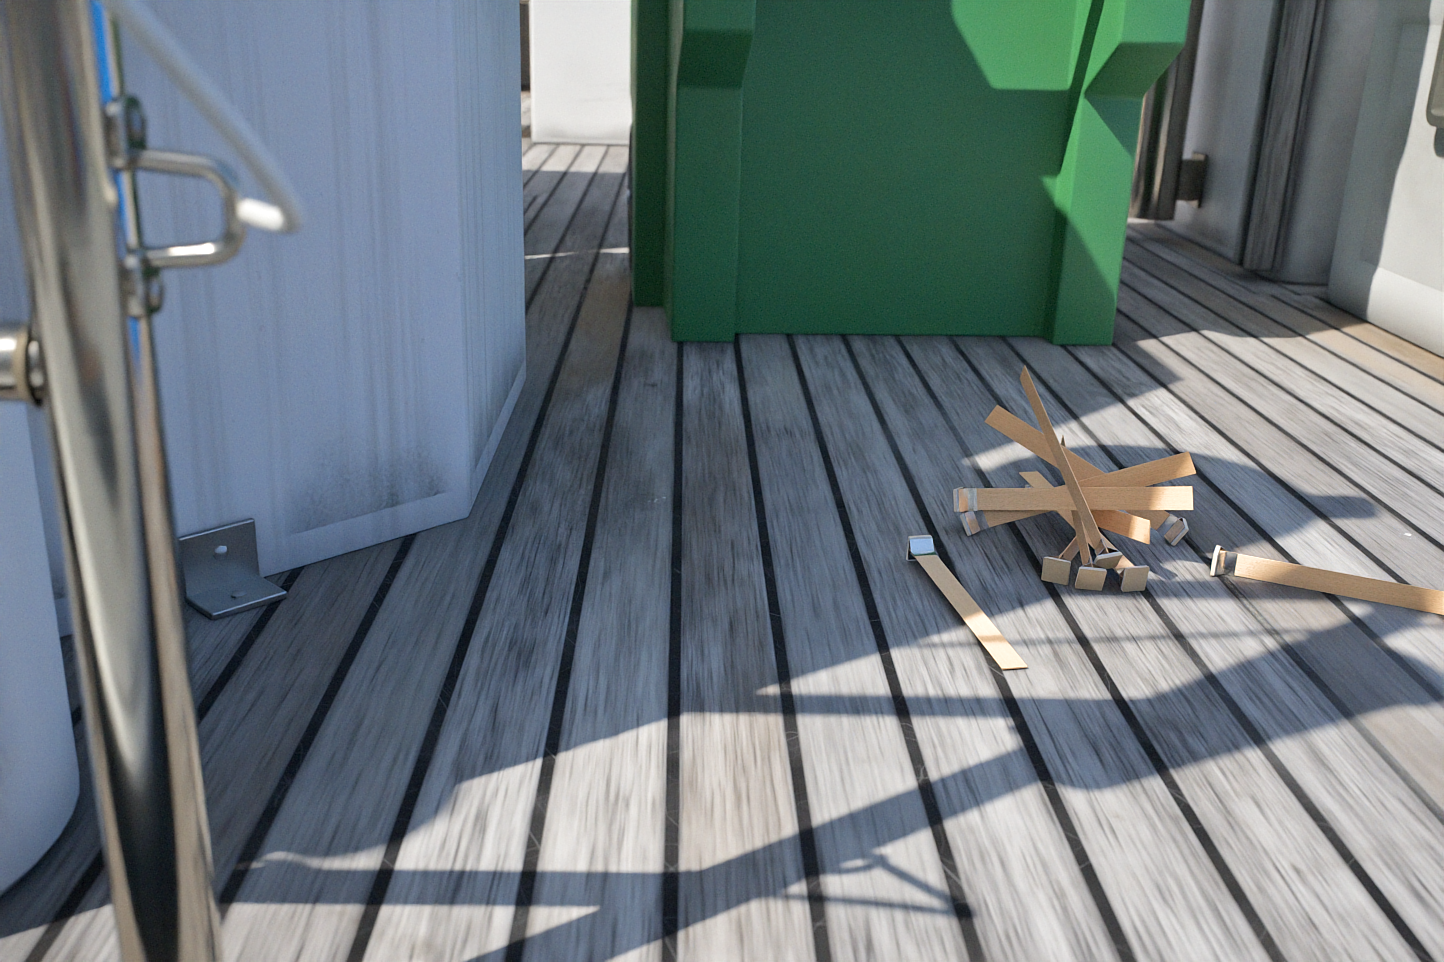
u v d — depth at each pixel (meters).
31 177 0.283
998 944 0.453
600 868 0.485
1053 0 1.179
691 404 1.037
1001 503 0.787
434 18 0.699
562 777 0.540
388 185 0.705
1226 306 1.444
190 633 0.649
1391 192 1.340
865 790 0.538
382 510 0.754
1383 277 1.345
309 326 0.692
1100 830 0.517
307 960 0.435
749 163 1.203
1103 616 0.699
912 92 1.195
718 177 1.173
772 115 1.191
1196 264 1.677
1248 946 0.456
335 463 0.724
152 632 0.321
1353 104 1.508
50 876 0.471
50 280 0.290
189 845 0.344
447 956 0.438
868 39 1.177
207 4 0.614
